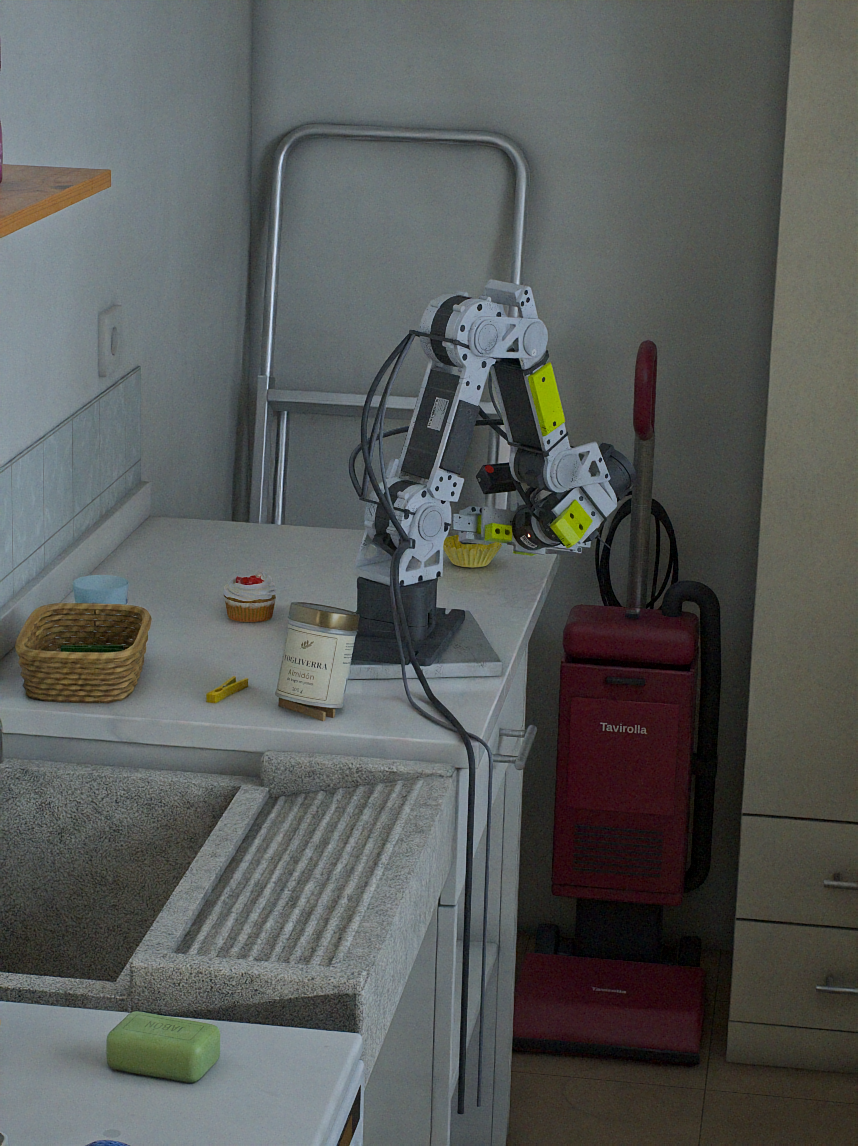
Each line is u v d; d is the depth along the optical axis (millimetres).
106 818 2930
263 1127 2141
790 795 4083
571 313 4387
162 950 2469
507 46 4291
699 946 4414
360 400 4330
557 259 4367
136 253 3701
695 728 4539
